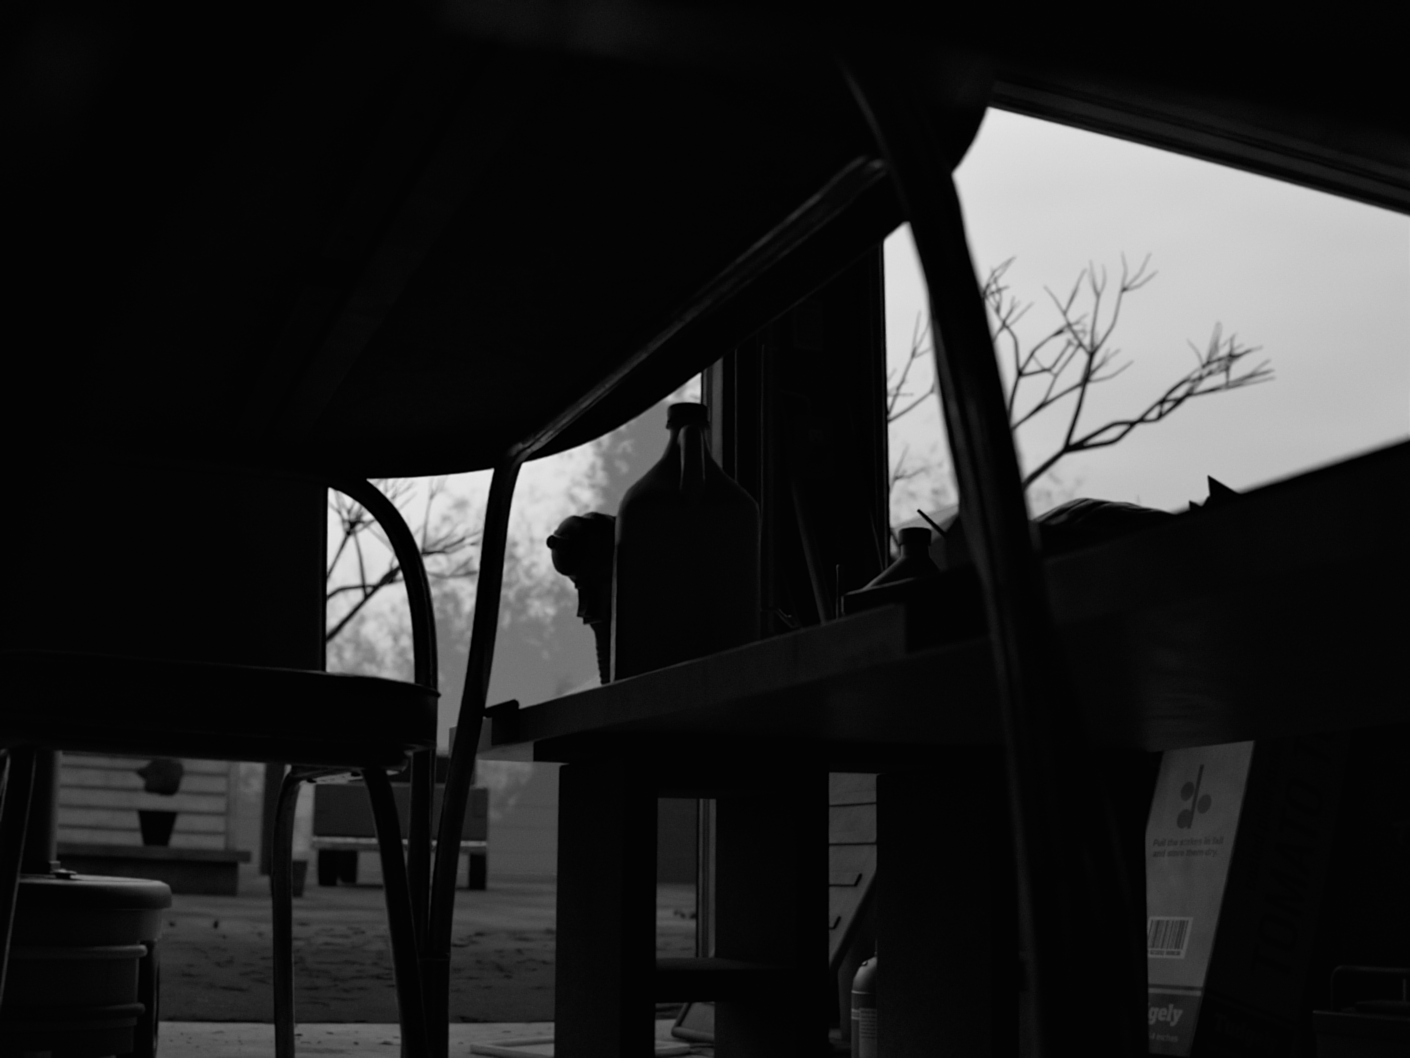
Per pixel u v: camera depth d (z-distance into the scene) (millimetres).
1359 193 4372
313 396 1436
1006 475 680
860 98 722
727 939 1550
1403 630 795
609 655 1676
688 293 1136
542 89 931
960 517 937
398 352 1415
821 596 3088
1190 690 1060
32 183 105
